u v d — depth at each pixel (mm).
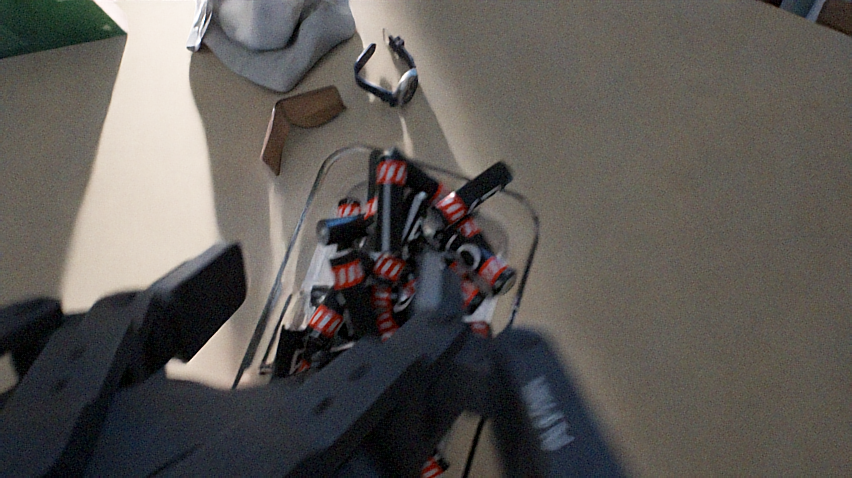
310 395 69
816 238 523
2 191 551
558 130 554
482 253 229
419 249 236
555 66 570
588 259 523
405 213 224
